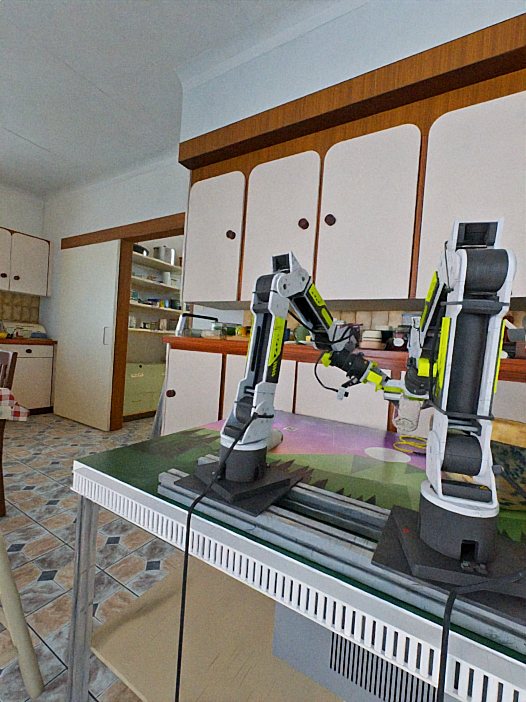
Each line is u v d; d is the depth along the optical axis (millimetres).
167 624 890
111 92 2237
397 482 787
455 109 1369
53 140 2852
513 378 1181
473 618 371
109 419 3331
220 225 2012
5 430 3147
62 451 2705
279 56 1708
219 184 2022
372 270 1521
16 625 877
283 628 809
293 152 1772
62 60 2000
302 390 1604
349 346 868
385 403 1397
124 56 1940
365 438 1165
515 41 1176
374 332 1598
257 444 601
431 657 357
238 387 648
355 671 715
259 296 664
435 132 1392
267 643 854
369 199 1534
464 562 390
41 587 1268
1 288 3585
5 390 1377
